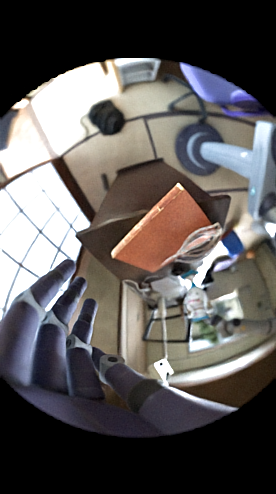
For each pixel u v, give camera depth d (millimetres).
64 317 56
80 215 1046
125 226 227
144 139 658
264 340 836
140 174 502
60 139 535
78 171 836
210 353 1360
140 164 666
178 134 595
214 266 2235
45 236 593
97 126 514
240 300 1735
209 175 868
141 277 426
